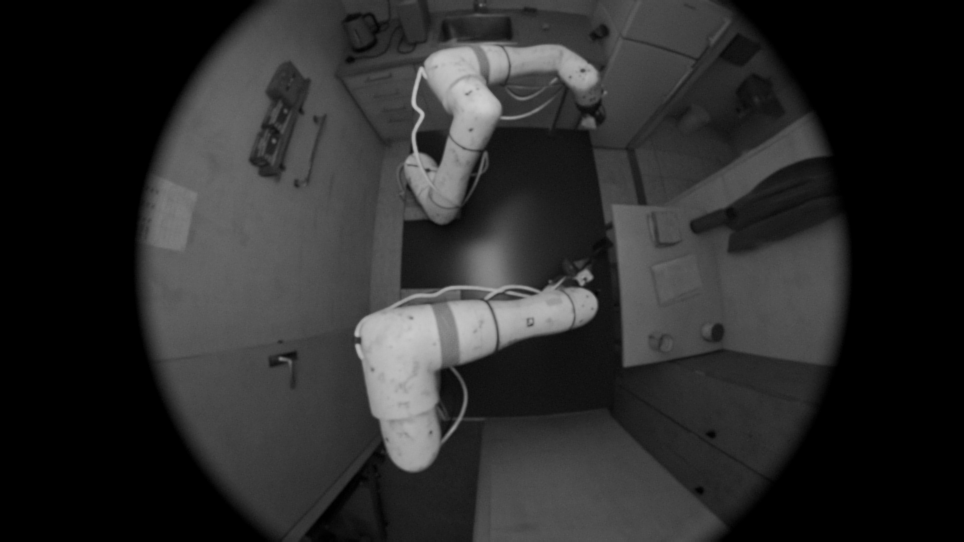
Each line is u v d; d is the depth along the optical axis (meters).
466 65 0.458
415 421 0.323
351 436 1.042
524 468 1.039
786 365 0.557
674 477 0.760
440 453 1.557
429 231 1.036
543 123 1.719
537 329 0.470
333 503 1.054
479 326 0.396
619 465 0.958
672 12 0.660
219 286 0.572
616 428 1.331
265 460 0.501
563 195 1.062
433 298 0.971
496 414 0.911
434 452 0.330
